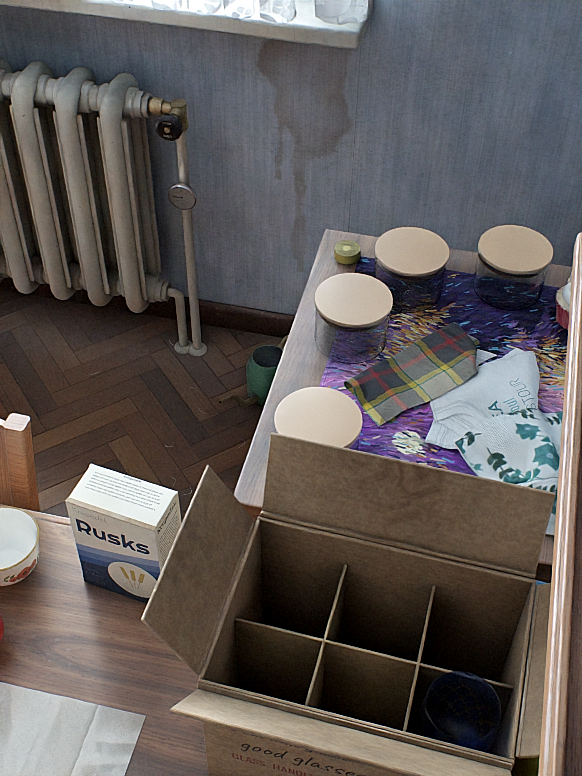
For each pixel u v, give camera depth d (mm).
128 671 1078
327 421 1181
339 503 947
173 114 1979
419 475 916
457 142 2041
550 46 1856
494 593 950
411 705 881
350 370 1350
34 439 2285
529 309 1440
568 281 1479
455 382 1325
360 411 1193
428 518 931
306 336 1396
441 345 1374
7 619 1119
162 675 1076
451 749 809
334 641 1016
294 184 2205
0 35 2107
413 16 1875
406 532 942
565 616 548
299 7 1826
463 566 933
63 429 2307
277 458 944
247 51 2004
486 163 2060
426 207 2169
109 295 2381
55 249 2271
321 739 767
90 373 2431
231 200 2275
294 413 1189
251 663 989
